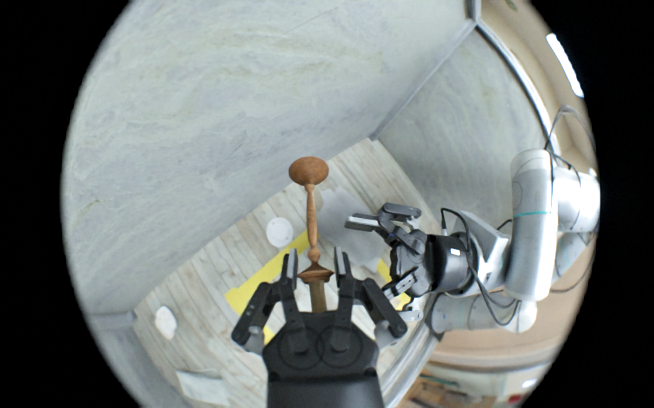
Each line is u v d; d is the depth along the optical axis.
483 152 0.442
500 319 0.238
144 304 0.204
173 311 0.251
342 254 0.174
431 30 0.227
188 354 0.218
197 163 0.164
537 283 0.077
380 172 0.697
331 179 0.588
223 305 0.326
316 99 0.249
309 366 0.078
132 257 0.127
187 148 0.135
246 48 0.101
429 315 0.484
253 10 0.072
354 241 0.530
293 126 0.271
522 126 0.268
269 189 0.422
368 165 0.683
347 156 0.656
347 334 0.092
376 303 0.119
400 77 0.386
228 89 0.125
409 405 0.884
